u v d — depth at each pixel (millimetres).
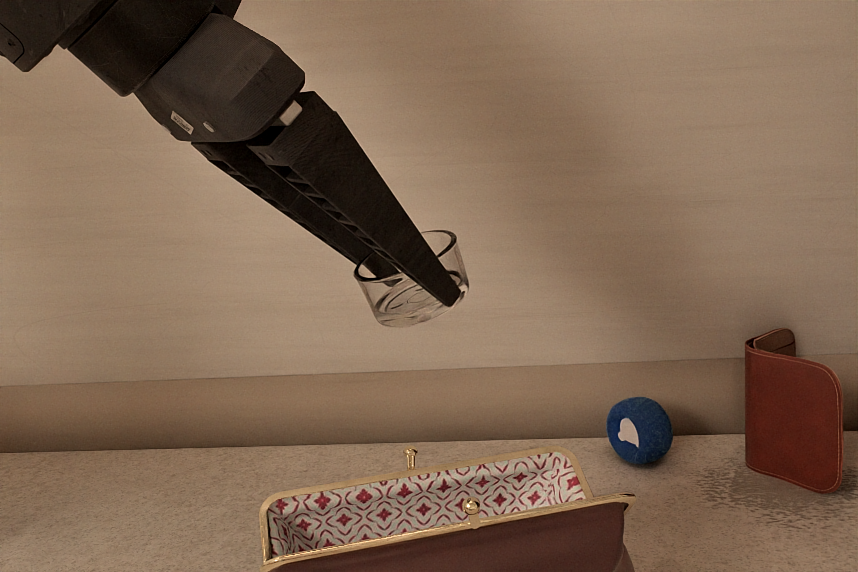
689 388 814
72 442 916
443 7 620
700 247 729
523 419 843
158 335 848
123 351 866
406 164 704
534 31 626
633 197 705
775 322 772
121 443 908
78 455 883
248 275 791
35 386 907
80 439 914
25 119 708
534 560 423
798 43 615
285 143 341
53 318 845
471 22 625
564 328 798
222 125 338
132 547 673
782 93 639
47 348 872
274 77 329
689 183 692
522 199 715
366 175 371
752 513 645
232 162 426
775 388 683
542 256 749
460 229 739
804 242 718
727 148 670
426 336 818
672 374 813
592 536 430
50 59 672
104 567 645
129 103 691
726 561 582
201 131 368
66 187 747
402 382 851
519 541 423
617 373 820
